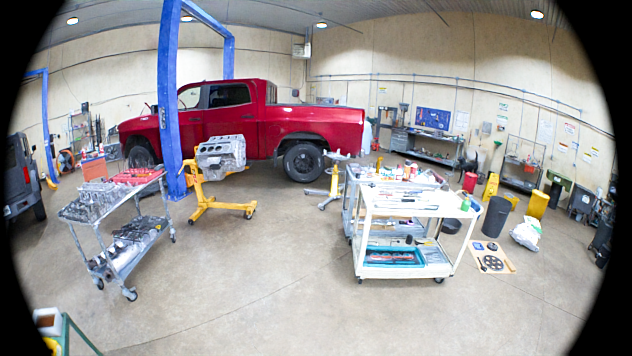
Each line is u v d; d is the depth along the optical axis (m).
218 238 2.615
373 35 7.306
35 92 2.914
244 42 8.235
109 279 1.313
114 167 5.245
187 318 1.492
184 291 1.762
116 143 5.887
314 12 6.953
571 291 1.194
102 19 3.567
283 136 4.061
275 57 9.396
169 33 2.586
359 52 8.030
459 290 1.825
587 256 1.576
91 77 4.740
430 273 1.830
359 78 8.393
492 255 2.249
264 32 8.590
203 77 7.748
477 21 4.253
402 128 7.022
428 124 6.677
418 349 1.300
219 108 3.886
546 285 1.507
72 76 4.092
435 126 6.500
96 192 1.316
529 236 2.220
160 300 1.598
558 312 1.059
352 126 4.037
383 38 7.032
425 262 1.914
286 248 2.527
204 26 6.915
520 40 3.401
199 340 1.323
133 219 2.099
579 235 2.204
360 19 7.297
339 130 4.057
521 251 2.243
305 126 4.000
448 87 5.815
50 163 3.477
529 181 4.335
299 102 11.085
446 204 1.768
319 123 3.991
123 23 4.683
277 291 1.909
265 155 4.245
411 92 6.871
